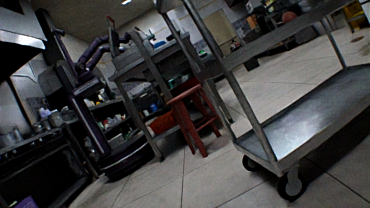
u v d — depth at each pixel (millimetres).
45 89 4071
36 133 2762
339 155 872
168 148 2705
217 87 6492
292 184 780
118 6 6905
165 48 2180
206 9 8606
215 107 1157
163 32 8687
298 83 2278
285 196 784
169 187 1572
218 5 8590
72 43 6656
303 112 1075
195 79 3730
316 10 760
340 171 781
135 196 1739
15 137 2369
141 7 7993
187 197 1292
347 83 1071
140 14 8599
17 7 3631
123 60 2288
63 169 3299
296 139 869
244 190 1053
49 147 3469
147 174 2144
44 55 4738
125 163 2468
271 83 3023
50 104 4093
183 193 1369
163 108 3490
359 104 786
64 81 2533
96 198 2235
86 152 3323
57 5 4915
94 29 7528
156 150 2288
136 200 1647
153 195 1579
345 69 1237
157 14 8632
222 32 12541
